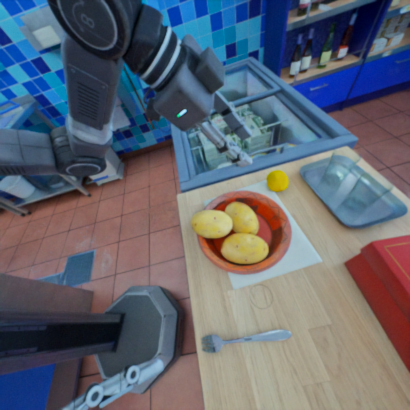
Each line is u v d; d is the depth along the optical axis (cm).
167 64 19.4
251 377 29.3
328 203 43.3
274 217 40.5
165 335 89.6
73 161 35.4
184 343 105.7
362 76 165.3
